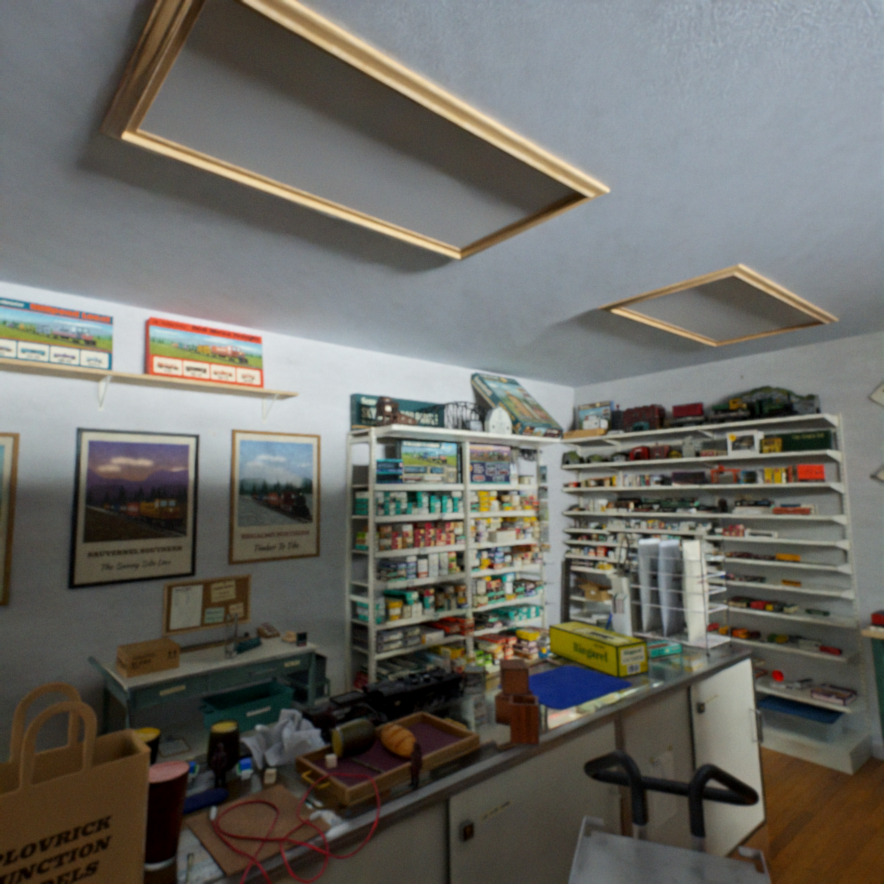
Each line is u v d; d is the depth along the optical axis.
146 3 1.209
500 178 1.852
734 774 2.329
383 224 2.139
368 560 3.854
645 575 2.702
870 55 1.390
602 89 1.467
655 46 1.335
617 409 4.913
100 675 2.821
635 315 3.291
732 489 4.373
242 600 3.279
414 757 1.375
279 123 1.573
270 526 3.424
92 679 2.799
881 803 3.138
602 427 5.034
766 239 2.352
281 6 1.197
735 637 4.085
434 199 1.974
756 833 2.395
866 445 3.776
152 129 1.598
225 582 3.225
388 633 3.554
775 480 3.929
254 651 2.944
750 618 4.235
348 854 1.231
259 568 3.366
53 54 1.345
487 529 4.382
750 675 2.506
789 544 4.071
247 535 3.330
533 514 4.566
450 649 3.868
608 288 2.863
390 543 3.650
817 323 3.499
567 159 1.762
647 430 4.699
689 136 1.666
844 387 3.883
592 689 2.014
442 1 1.205
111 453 2.920
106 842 0.983
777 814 3.018
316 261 2.483
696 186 1.934
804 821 2.959
